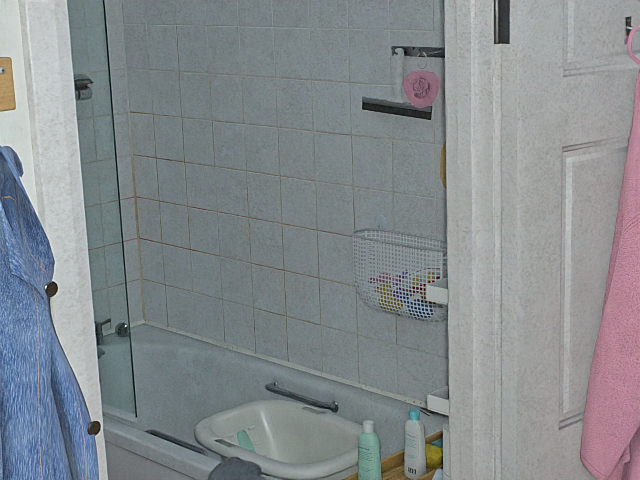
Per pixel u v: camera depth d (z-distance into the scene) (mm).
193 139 3960
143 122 4132
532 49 1987
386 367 3538
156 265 4244
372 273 3341
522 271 2064
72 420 1291
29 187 1381
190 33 3865
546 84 2024
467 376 2172
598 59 2116
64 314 1424
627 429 2161
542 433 2173
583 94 2089
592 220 2167
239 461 3073
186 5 3851
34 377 1251
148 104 4094
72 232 1416
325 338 3699
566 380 2204
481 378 2165
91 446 1300
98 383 1483
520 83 1983
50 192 1386
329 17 3421
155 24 3982
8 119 1348
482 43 2017
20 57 1348
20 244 1267
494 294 2110
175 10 3895
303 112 3572
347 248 3554
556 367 2167
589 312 2206
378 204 3430
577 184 2124
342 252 3572
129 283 4286
